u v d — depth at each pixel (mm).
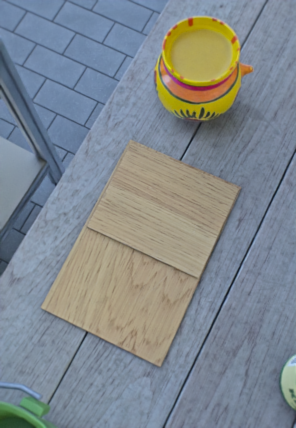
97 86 1739
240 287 671
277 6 797
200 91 657
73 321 658
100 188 714
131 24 1808
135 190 704
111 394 635
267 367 642
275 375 639
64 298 667
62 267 679
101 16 1822
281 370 632
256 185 712
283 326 656
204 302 666
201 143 732
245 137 733
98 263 679
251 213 700
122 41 1789
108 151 730
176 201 699
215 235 684
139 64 771
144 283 671
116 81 1743
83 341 657
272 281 673
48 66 1765
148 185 706
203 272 678
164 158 717
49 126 1700
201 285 673
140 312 660
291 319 658
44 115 1710
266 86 757
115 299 665
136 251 683
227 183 709
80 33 1802
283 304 664
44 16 1824
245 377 639
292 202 704
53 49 1784
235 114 744
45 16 1824
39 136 1319
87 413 629
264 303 665
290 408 628
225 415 626
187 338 654
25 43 1793
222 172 718
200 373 641
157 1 1835
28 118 1200
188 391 635
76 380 641
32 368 646
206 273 677
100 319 658
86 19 1818
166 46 651
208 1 801
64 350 652
